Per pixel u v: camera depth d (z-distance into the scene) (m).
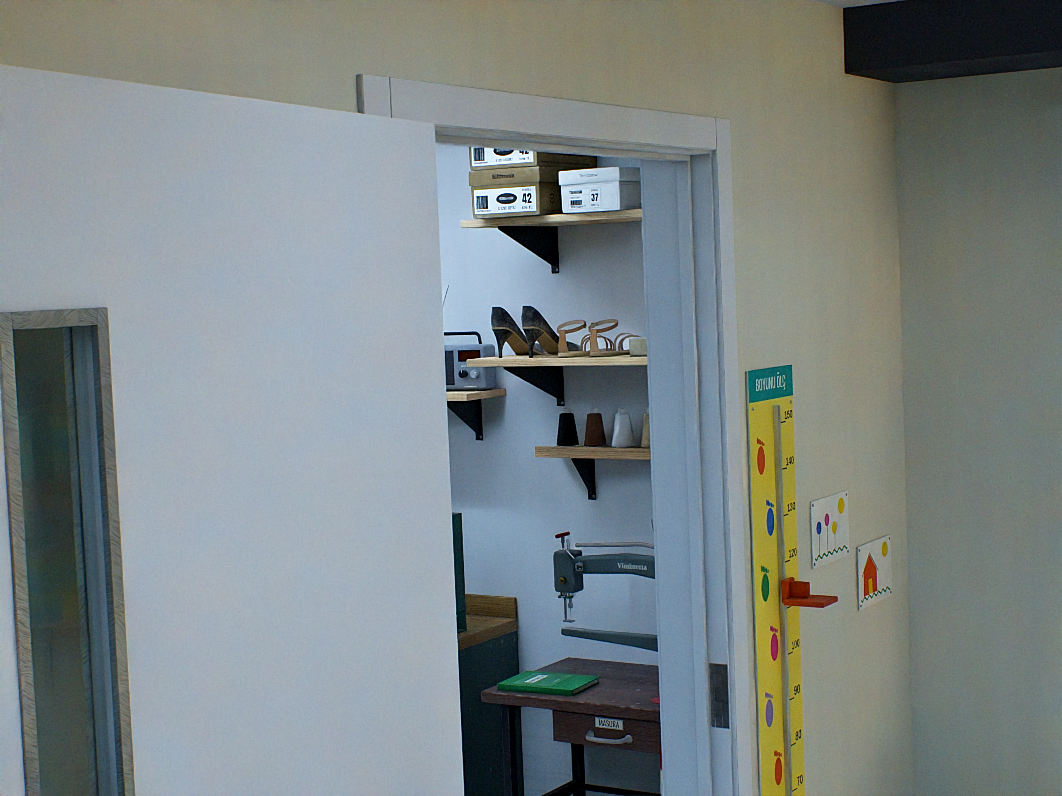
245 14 2.351
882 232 4.285
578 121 3.052
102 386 1.868
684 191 3.526
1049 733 4.272
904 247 4.371
